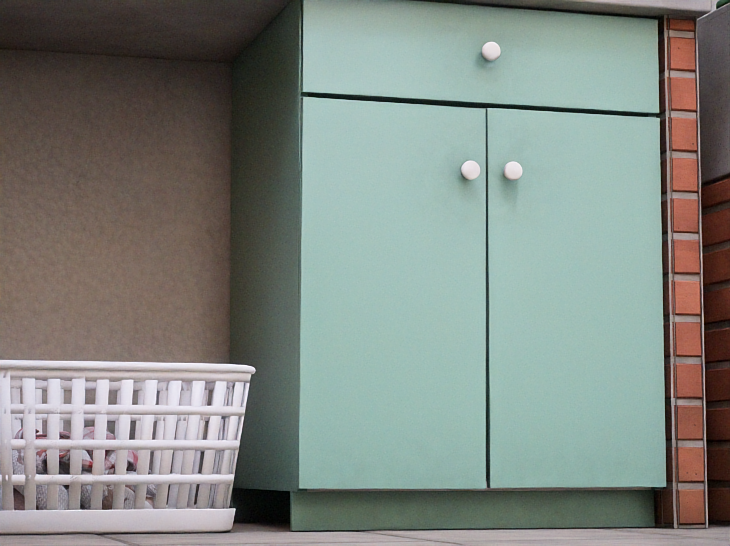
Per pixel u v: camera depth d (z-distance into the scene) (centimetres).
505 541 233.2
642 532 267.5
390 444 269.8
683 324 284.2
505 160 280.0
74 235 315.1
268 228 290.8
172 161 321.4
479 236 277.4
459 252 276.2
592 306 281.5
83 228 315.6
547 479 276.3
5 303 310.4
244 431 303.9
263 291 293.0
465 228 276.9
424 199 275.5
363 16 275.9
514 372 276.6
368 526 272.6
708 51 305.2
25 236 312.6
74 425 256.2
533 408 276.9
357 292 270.9
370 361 270.3
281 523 306.8
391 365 271.1
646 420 282.1
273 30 291.7
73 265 314.5
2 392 253.1
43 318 312.0
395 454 269.8
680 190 286.7
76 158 316.6
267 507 313.7
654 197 286.6
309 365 267.5
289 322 274.8
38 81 316.2
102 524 257.7
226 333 320.9
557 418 277.8
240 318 309.8
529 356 277.6
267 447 286.7
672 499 281.6
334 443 267.3
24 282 311.7
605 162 284.8
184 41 308.0
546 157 282.0
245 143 310.3
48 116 316.0
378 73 275.6
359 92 274.4
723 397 296.3
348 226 271.6
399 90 276.2
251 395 299.4
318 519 270.5
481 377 275.0
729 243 296.8
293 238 274.0
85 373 256.4
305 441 266.1
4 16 290.8
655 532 266.2
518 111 281.5
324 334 268.7
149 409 259.4
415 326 272.9
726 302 296.3
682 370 283.3
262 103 298.1
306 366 267.4
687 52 289.5
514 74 282.0
